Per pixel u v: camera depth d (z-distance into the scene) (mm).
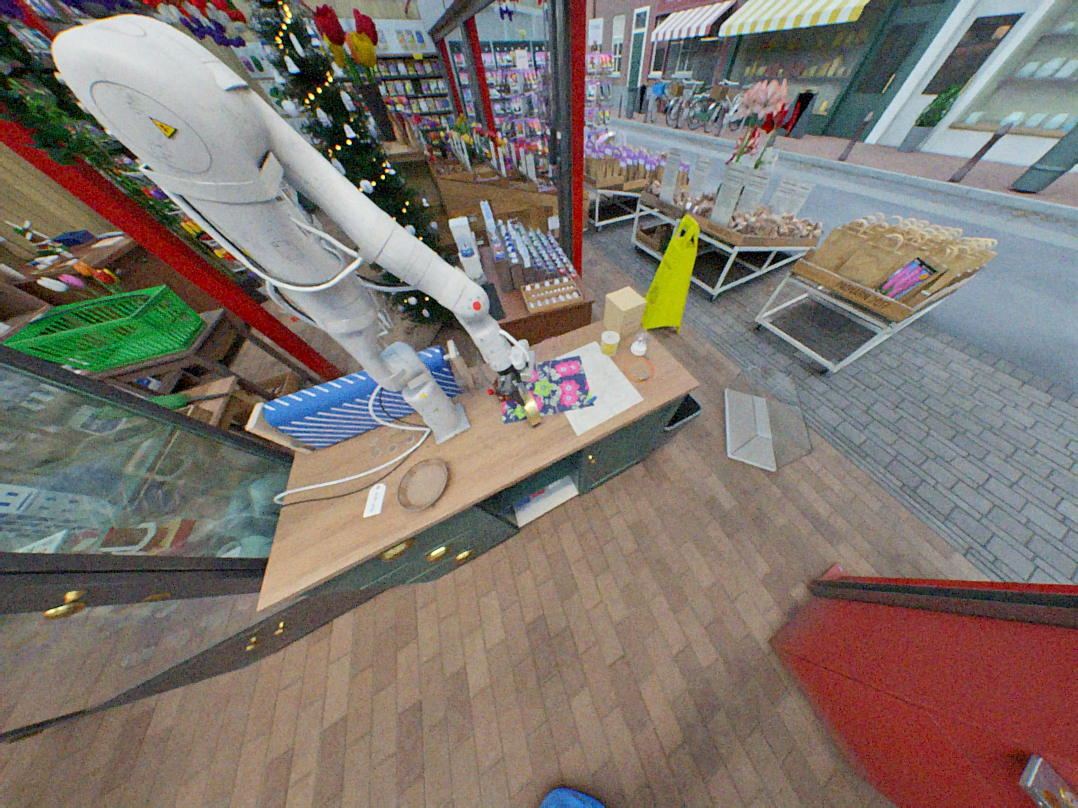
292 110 1207
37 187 1880
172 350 1223
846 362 1823
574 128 1860
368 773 937
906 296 1487
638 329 1082
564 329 1741
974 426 1739
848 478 1546
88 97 182
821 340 2307
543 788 908
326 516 664
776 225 2454
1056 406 1818
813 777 907
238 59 4105
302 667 1110
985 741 530
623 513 1458
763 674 1062
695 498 1498
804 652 954
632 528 1409
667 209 2721
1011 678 566
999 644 632
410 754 961
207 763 960
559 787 908
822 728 974
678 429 1522
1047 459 1588
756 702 1017
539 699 1036
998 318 2428
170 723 1022
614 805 884
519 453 759
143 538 649
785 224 2674
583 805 844
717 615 1181
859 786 894
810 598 1208
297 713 1030
